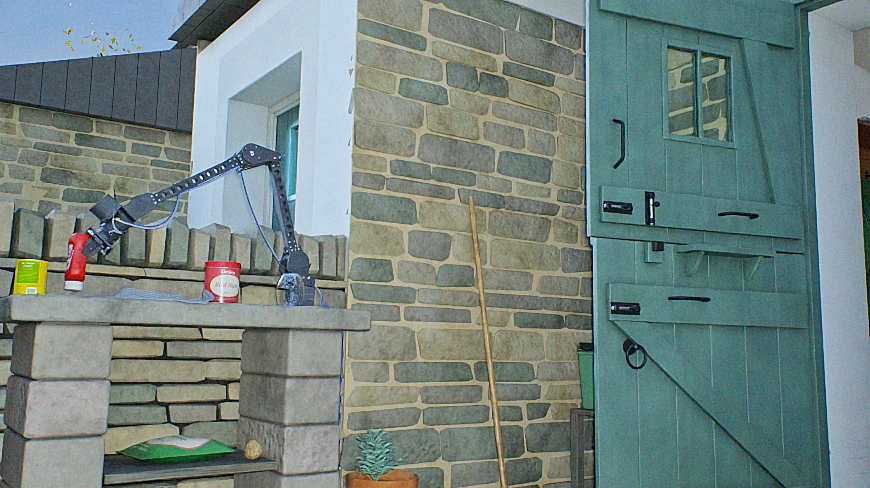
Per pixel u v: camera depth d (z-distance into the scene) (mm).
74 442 1990
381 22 3184
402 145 3171
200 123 4616
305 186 3363
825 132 3078
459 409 3201
